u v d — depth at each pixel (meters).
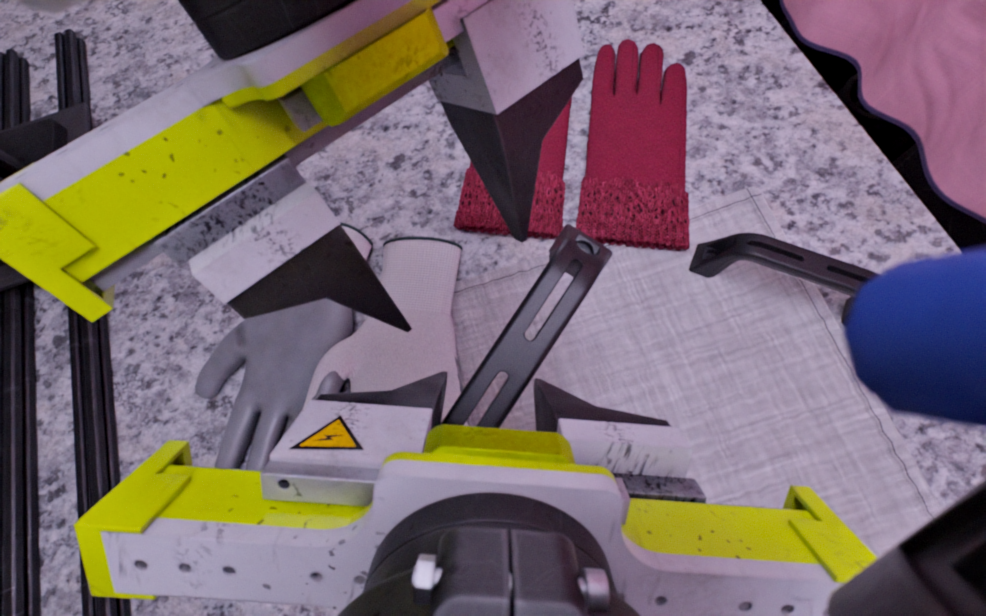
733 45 0.466
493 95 0.139
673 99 0.435
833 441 0.342
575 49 0.147
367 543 0.103
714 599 0.107
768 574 0.106
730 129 0.435
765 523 0.122
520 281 0.403
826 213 0.400
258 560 0.105
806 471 0.337
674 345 0.374
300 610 0.336
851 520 0.325
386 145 0.462
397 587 0.074
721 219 0.406
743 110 0.441
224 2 0.098
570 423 0.140
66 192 0.104
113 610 0.331
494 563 0.067
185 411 0.391
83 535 0.103
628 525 0.117
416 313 0.379
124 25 0.549
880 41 0.415
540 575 0.066
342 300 0.149
